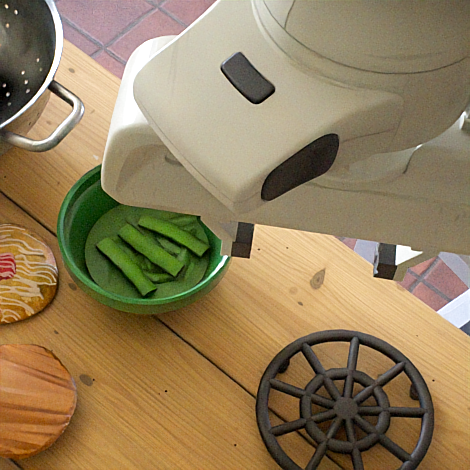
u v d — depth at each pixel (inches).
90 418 37.47
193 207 19.95
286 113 15.15
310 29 14.73
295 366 39.02
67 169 42.61
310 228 20.05
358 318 40.18
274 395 38.39
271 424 37.83
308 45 14.91
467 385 39.12
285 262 41.18
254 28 15.70
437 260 83.51
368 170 17.94
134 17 93.78
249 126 15.16
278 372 38.79
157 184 19.51
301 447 37.48
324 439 36.85
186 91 15.50
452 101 15.93
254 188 15.09
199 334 39.39
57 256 40.61
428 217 19.31
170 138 15.55
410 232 19.75
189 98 15.45
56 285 39.67
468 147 17.92
